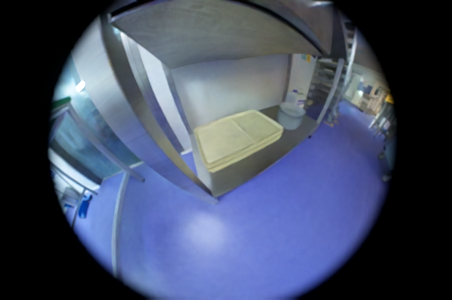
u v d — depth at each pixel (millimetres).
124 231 240
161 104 502
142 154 85
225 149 424
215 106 697
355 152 406
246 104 810
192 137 647
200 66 461
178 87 490
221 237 318
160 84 424
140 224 323
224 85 612
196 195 233
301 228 252
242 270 163
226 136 494
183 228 355
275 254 195
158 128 104
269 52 221
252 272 145
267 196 458
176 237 308
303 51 125
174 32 63
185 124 603
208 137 507
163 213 416
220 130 543
